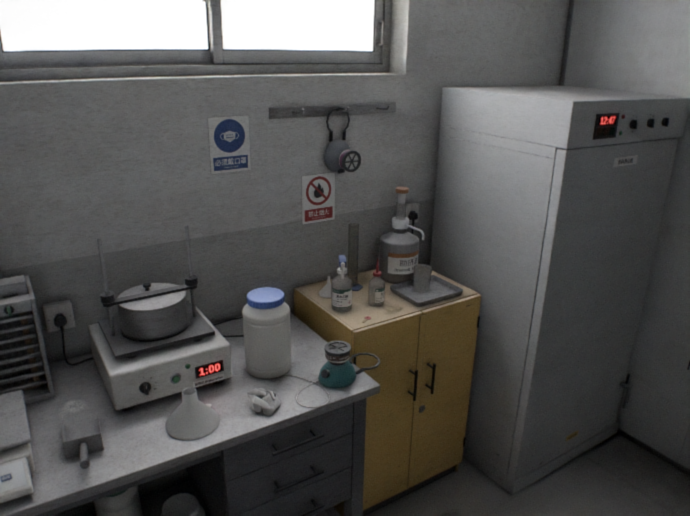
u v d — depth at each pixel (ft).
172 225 6.396
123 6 5.880
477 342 8.051
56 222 5.700
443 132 7.853
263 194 6.908
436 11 7.460
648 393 8.879
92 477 4.469
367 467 7.296
